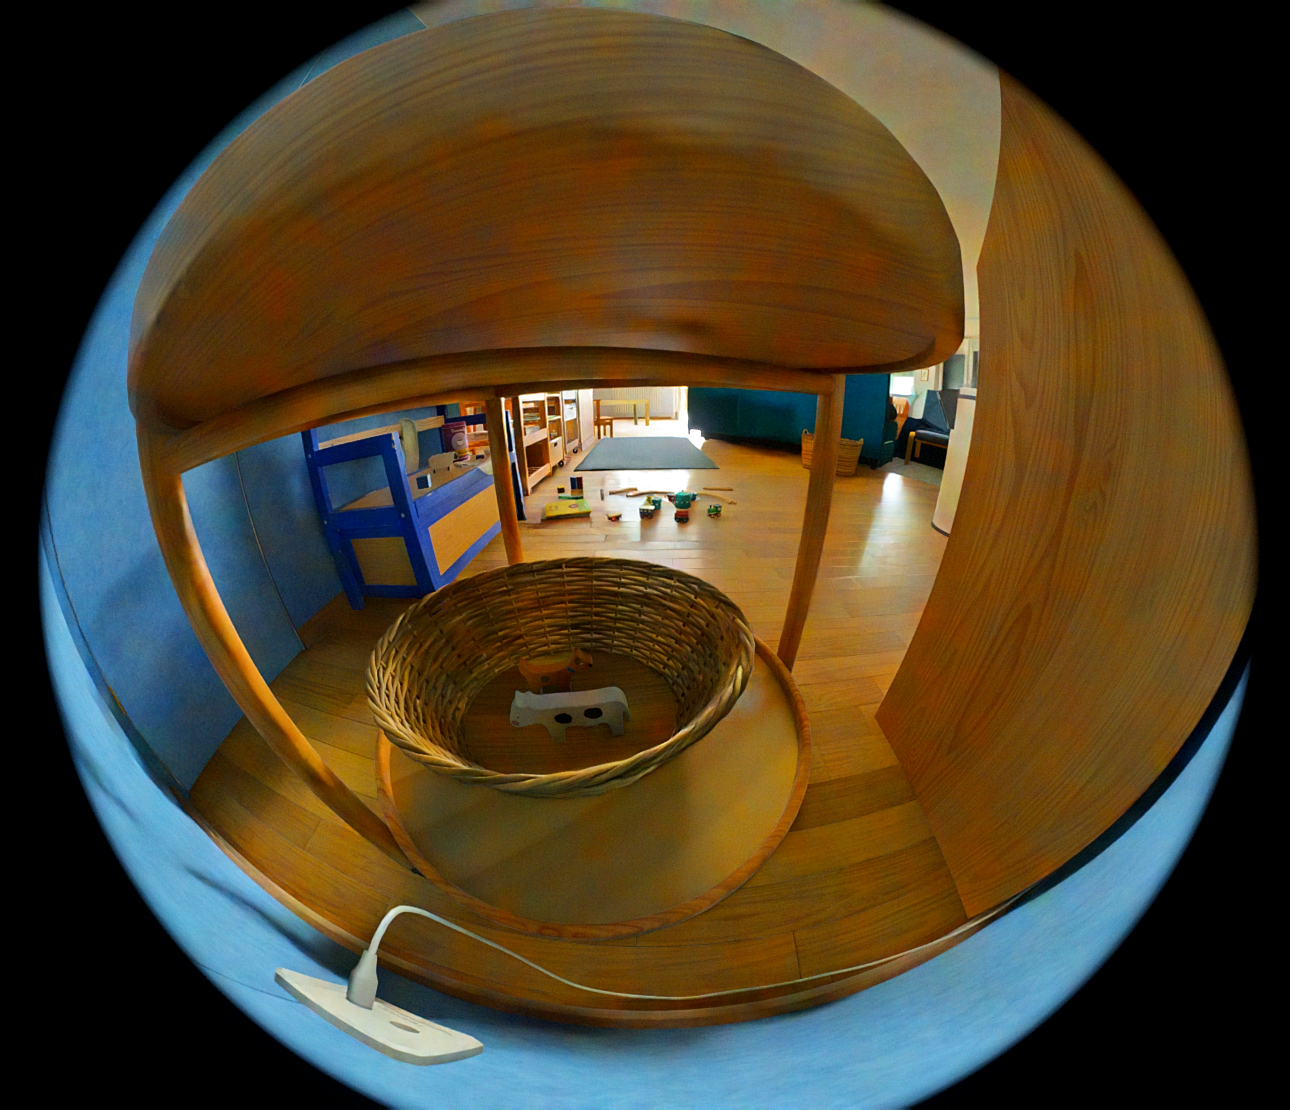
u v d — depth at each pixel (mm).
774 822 280
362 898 223
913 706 426
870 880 278
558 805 304
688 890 225
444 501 848
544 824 283
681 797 315
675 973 211
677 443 3575
